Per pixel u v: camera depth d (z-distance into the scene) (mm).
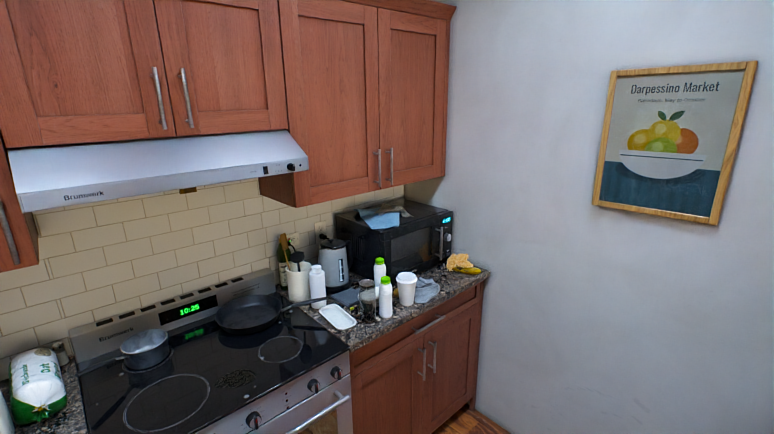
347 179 1624
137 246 1421
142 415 1088
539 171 1654
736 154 1172
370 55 1559
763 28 1076
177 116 1137
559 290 1698
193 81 1153
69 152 978
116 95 1035
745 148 1154
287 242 1691
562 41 1477
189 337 1448
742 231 1198
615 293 1523
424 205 2111
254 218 1710
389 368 1618
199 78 1162
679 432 1453
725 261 1245
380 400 1636
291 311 1614
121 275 1406
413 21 1675
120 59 1024
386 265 1744
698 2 1165
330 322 1500
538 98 1592
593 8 1376
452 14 1809
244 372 1253
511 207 1792
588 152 1489
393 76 1675
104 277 1371
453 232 2092
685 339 1375
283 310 1555
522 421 2006
